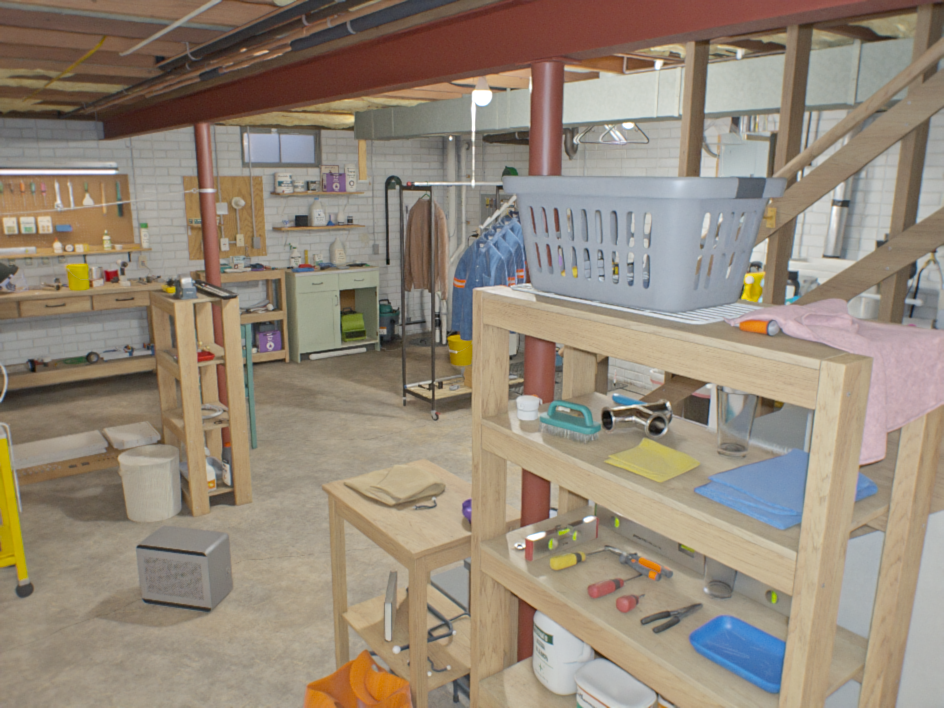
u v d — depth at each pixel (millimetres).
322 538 3812
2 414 5751
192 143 6866
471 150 8046
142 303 6385
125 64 3419
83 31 2605
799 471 1474
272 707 2594
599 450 1641
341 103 5090
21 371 6062
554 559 1793
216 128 6966
